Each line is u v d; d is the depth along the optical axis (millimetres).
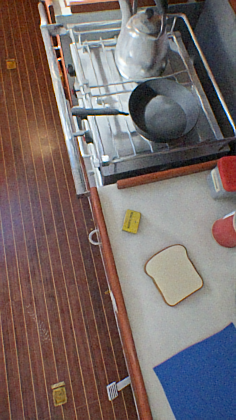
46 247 1377
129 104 614
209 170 595
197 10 807
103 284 1341
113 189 558
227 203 571
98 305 1306
